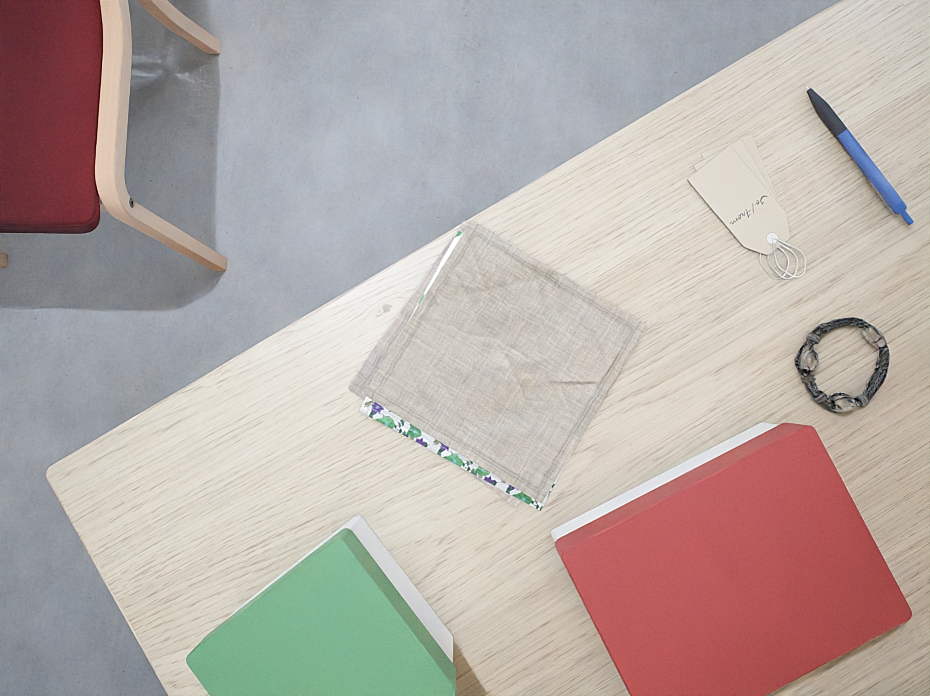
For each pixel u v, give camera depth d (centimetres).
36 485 137.8
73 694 135.6
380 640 41.4
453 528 50.6
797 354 51.0
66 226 95.1
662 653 43.3
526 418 50.7
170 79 142.3
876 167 50.8
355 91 142.3
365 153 141.6
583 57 142.7
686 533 43.7
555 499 50.7
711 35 143.0
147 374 139.1
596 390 50.8
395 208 140.9
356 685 41.2
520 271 51.3
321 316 51.4
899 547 50.6
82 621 136.4
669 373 51.2
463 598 50.3
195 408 51.0
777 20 143.2
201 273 140.2
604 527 44.2
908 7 52.8
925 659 50.1
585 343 51.0
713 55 142.8
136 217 100.5
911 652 50.2
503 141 141.7
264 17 143.1
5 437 138.3
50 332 139.5
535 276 51.3
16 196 92.9
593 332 51.1
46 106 93.1
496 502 50.7
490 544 50.5
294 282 140.1
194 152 141.5
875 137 52.2
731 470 43.9
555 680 50.0
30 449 138.2
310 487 50.7
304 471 50.8
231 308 139.8
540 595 50.3
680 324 51.4
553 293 51.2
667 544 43.7
